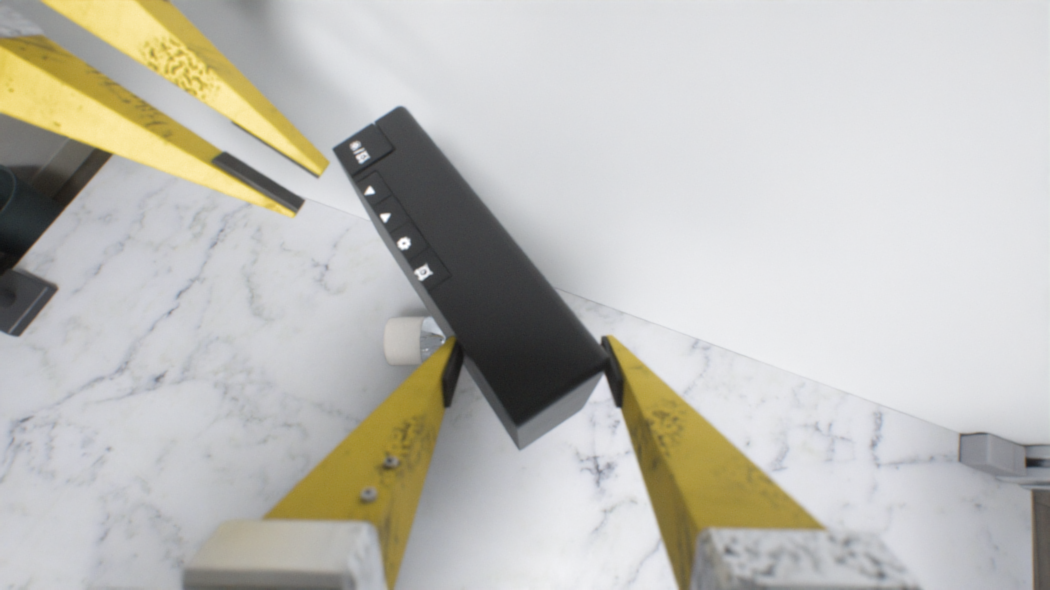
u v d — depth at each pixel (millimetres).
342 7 238
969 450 393
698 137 224
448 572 377
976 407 354
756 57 178
